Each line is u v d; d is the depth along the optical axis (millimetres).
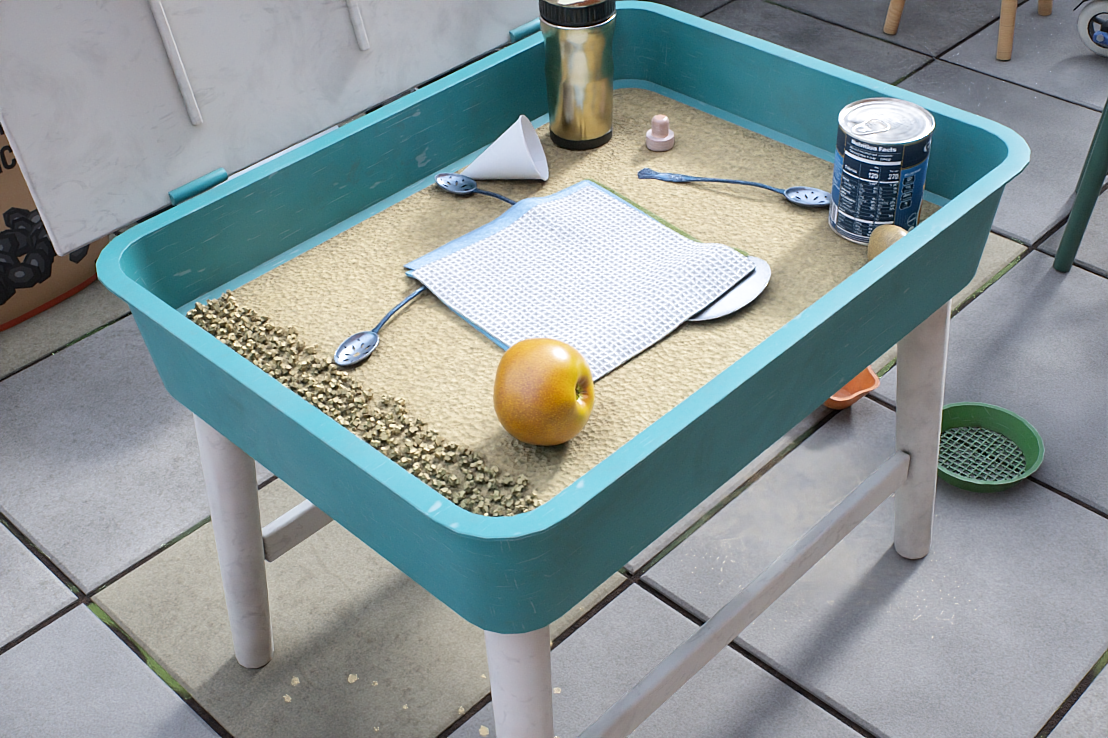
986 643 1523
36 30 1158
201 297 1303
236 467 1342
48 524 1728
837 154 1309
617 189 1430
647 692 1278
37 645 1575
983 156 1334
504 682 1098
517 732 1127
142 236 1234
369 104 1405
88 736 1474
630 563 1636
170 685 1526
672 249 1326
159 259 1256
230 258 1312
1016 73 2556
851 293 1123
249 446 1186
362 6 1374
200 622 1592
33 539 1710
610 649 1538
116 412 1894
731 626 1352
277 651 1554
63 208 1208
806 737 1437
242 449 1204
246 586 1447
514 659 1079
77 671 1543
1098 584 1584
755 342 1221
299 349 1236
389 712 1483
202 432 1314
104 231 1239
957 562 1618
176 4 1239
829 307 1110
